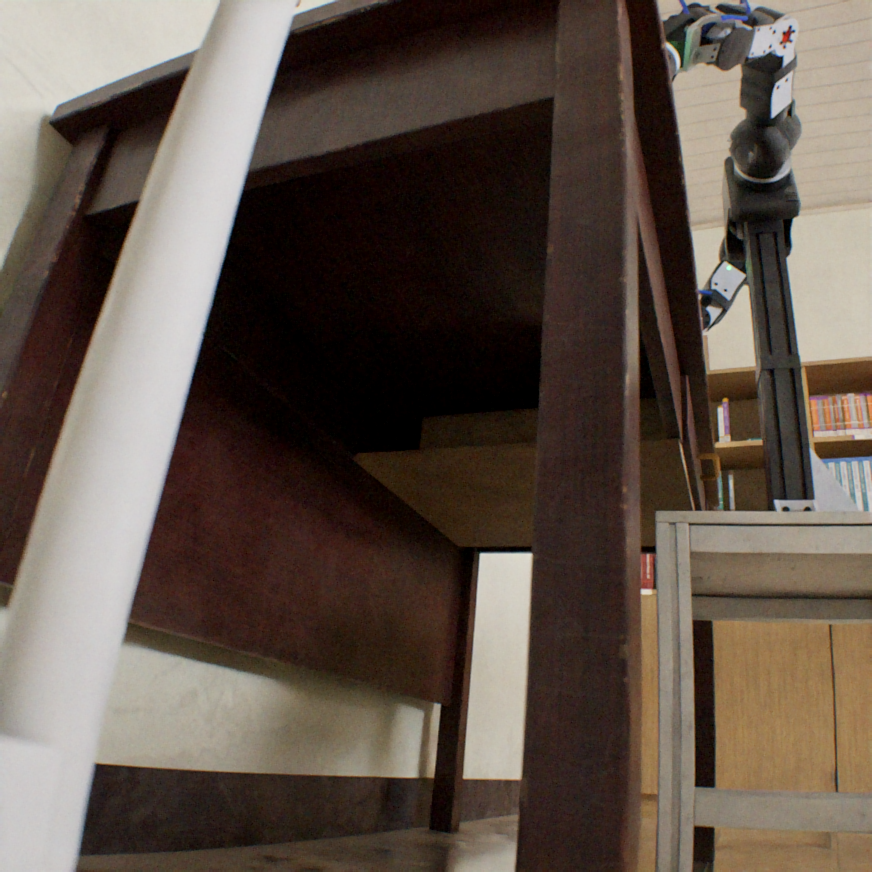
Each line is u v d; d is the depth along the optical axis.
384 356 1.127
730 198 1.274
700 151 3.336
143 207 0.228
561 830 0.312
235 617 0.911
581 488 0.373
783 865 1.234
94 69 0.818
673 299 0.917
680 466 1.102
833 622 1.197
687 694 0.829
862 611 1.168
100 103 0.709
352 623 1.185
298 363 1.068
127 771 0.802
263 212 0.845
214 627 0.874
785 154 1.164
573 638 0.344
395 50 0.609
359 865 0.947
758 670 2.457
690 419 1.088
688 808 0.780
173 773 0.870
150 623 0.779
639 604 0.376
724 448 2.987
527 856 0.313
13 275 0.715
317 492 1.108
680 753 0.807
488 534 1.550
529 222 0.814
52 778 0.162
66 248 0.673
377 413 1.300
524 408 1.244
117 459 0.192
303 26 0.614
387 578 1.314
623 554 0.352
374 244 0.877
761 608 1.218
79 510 0.184
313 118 0.612
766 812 0.756
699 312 0.940
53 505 0.186
